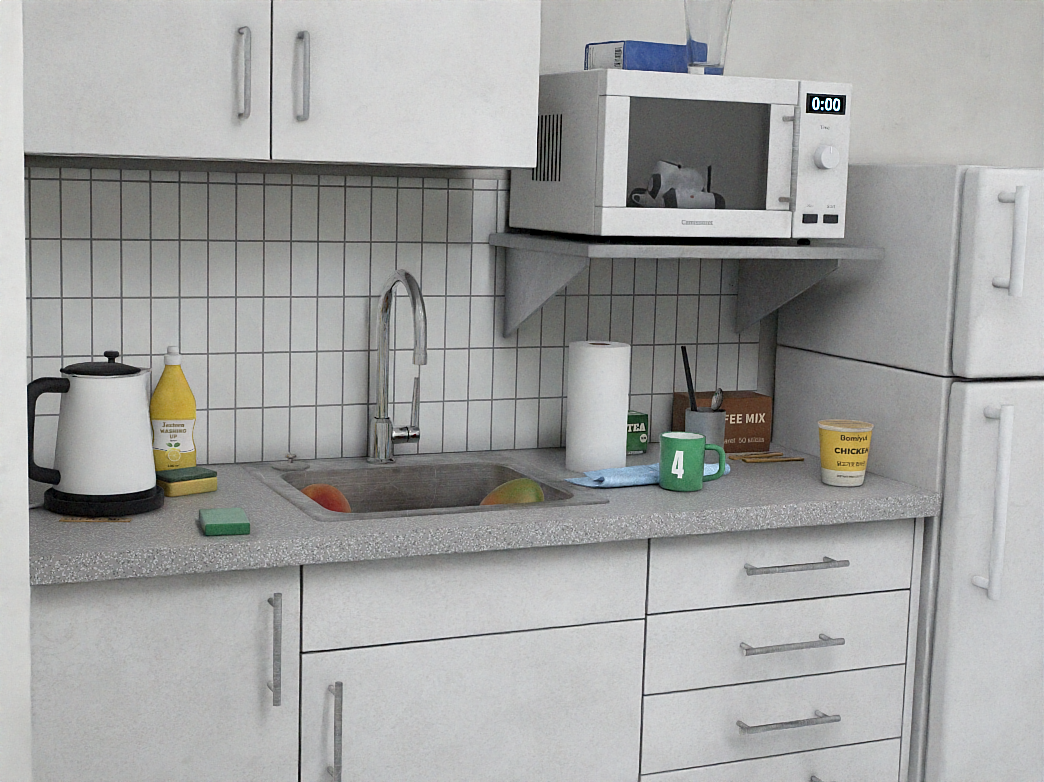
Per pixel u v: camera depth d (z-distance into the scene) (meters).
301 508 2.481
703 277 3.196
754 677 2.702
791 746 2.754
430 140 2.578
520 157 2.647
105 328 2.721
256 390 2.845
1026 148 3.501
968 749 2.832
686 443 2.692
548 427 3.097
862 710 2.808
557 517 2.479
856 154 3.318
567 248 2.681
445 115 2.583
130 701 2.260
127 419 2.406
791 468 2.964
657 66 2.815
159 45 2.381
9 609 1.546
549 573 2.512
